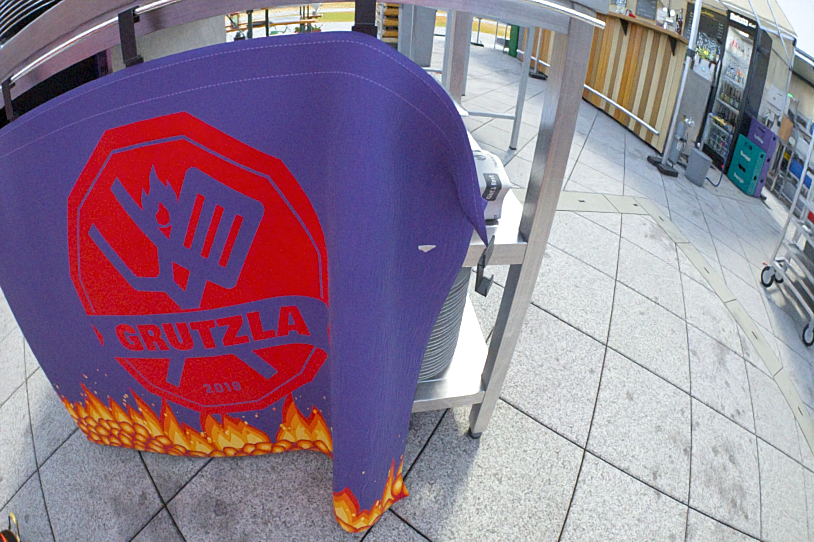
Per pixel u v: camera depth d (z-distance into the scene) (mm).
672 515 637
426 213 486
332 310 444
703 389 932
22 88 229
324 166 403
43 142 263
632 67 3170
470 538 655
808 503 463
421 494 726
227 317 489
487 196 540
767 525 502
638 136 3397
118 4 238
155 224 376
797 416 753
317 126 381
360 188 366
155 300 434
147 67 278
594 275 1366
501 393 939
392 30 4717
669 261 1520
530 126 2809
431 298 559
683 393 927
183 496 624
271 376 587
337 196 385
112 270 389
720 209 2274
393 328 509
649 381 970
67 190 309
